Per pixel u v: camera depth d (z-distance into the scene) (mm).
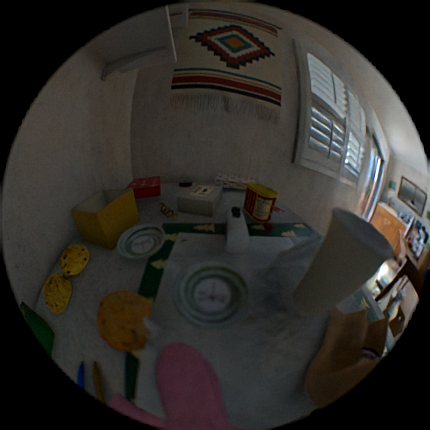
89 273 127
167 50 117
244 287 143
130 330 77
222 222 311
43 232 79
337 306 105
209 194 348
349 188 904
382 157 807
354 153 618
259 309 129
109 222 177
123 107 314
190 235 255
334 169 711
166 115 453
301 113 481
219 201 412
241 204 418
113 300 101
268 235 275
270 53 241
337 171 724
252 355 76
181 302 119
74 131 125
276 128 560
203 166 629
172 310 120
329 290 77
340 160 674
